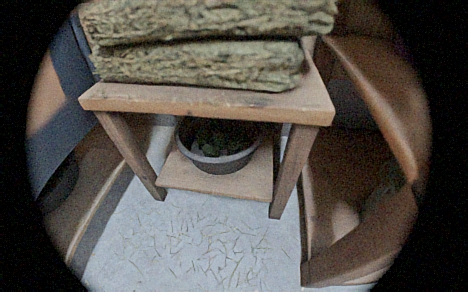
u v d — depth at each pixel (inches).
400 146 6.84
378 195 15.34
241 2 8.57
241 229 22.34
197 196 25.91
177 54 10.93
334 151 25.50
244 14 8.70
